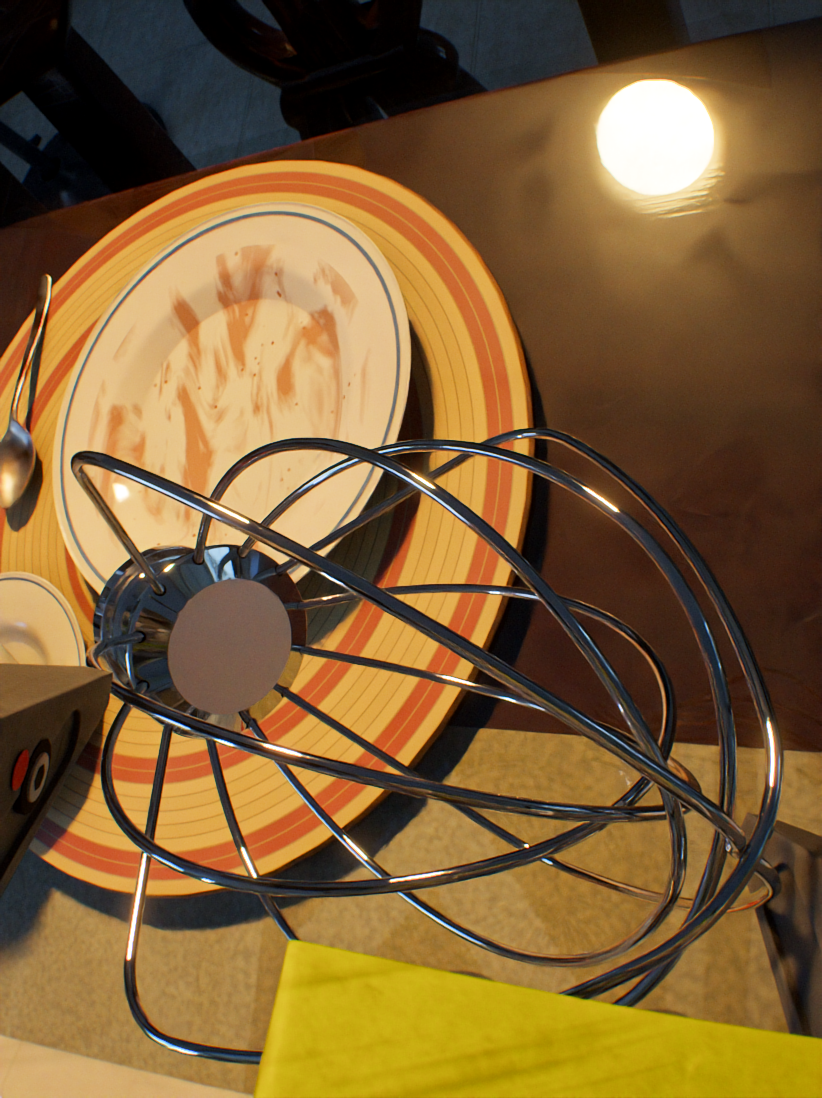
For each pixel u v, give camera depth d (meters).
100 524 0.430
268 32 0.562
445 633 0.101
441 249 0.397
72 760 0.119
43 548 0.468
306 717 0.373
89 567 0.423
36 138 1.889
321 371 0.404
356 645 0.371
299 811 0.365
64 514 0.439
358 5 0.536
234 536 0.403
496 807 0.109
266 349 0.421
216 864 0.377
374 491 0.384
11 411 0.485
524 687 0.100
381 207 0.418
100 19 1.915
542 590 0.115
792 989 0.110
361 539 0.381
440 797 0.110
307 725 0.372
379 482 0.384
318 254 0.407
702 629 0.117
